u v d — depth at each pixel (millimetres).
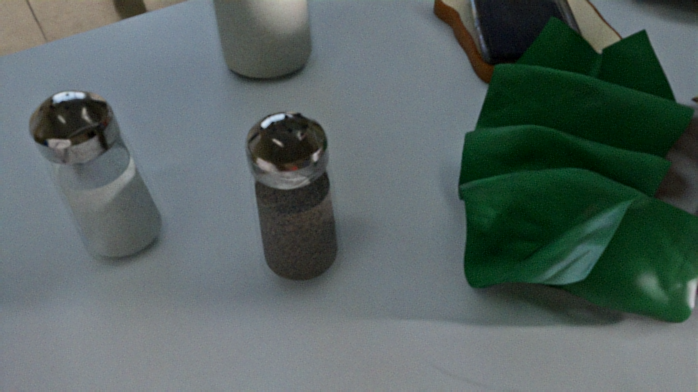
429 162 340
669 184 325
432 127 359
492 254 283
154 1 1685
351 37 422
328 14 442
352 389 252
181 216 316
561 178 274
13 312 280
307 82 390
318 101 377
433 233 306
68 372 260
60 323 276
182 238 307
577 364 258
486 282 279
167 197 325
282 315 276
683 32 419
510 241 282
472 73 393
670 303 259
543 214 279
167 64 405
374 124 362
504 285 285
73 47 419
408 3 450
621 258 260
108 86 390
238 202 322
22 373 260
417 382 254
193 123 365
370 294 283
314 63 403
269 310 278
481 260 283
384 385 253
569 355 261
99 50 416
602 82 324
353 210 317
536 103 338
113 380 257
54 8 1494
